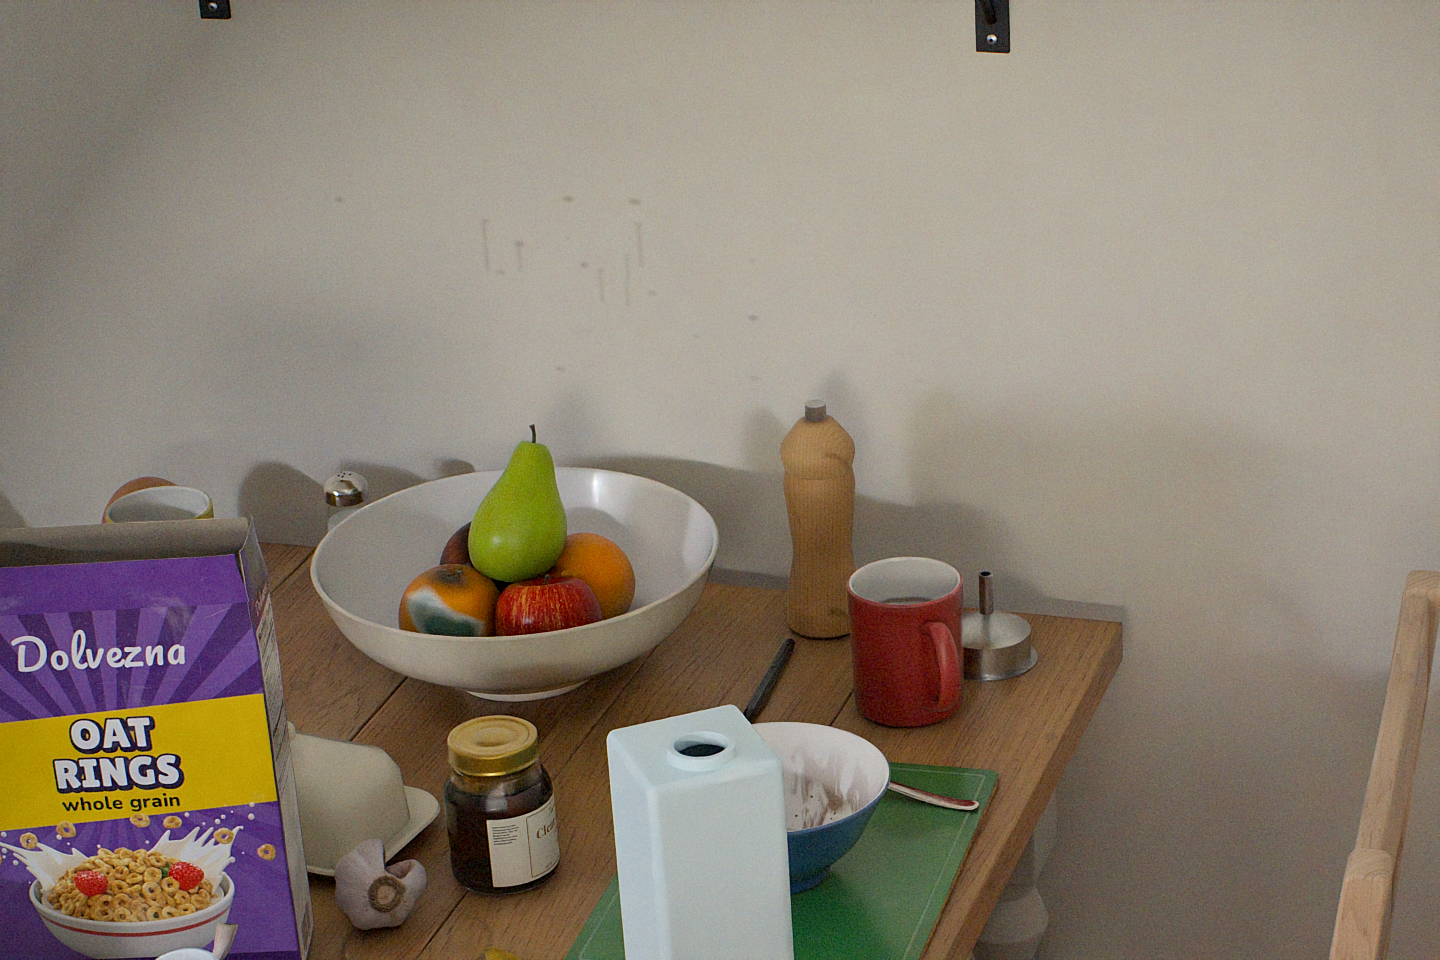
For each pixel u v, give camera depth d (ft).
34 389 9.191
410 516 8.496
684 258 8.492
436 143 8.525
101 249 8.929
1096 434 8.417
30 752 6.818
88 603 6.675
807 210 8.344
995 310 8.335
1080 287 8.247
